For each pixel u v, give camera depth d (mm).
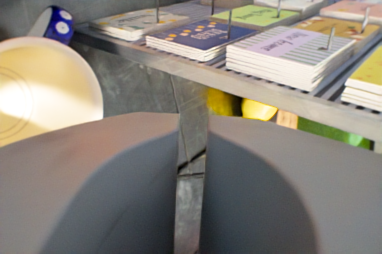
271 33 250
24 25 288
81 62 231
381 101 172
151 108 411
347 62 241
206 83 226
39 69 266
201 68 224
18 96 283
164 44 256
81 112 256
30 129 283
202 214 72
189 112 466
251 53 211
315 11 382
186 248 488
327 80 211
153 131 60
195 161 474
